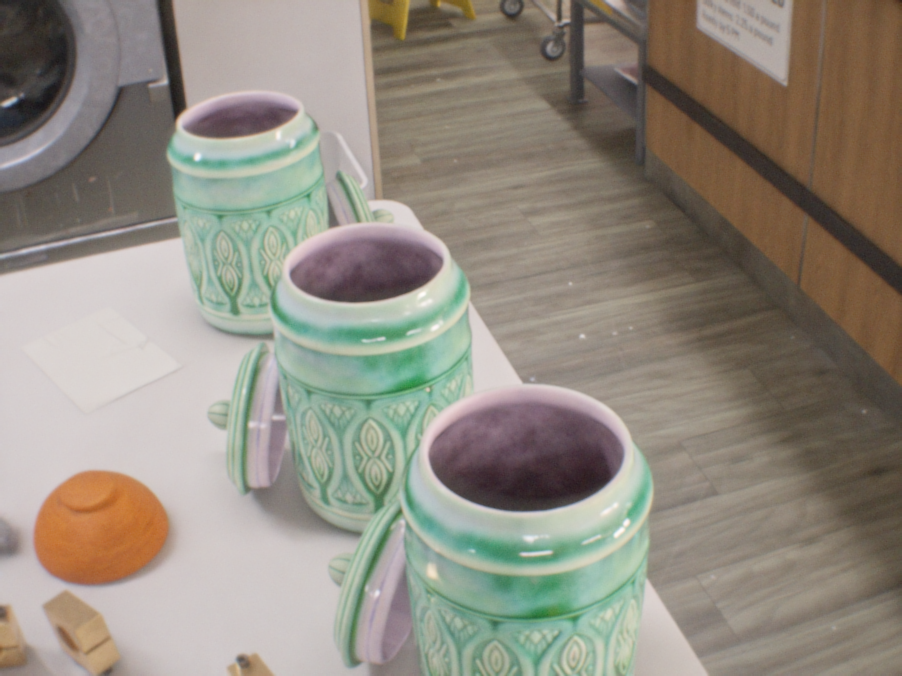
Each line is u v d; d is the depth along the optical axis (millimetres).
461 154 3566
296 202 1156
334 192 1229
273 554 955
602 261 3005
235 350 1205
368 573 778
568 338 2723
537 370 2624
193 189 1136
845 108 2329
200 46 2653
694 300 2836
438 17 4669
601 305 2834
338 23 2730
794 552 2107
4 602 910
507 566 666
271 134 1119
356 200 1209
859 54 2232
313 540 968
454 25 4576
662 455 2362
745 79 2703
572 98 3882
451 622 713
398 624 866
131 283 1328
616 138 3625
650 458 2356
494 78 4079
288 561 948
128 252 1390
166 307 1281
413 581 738
